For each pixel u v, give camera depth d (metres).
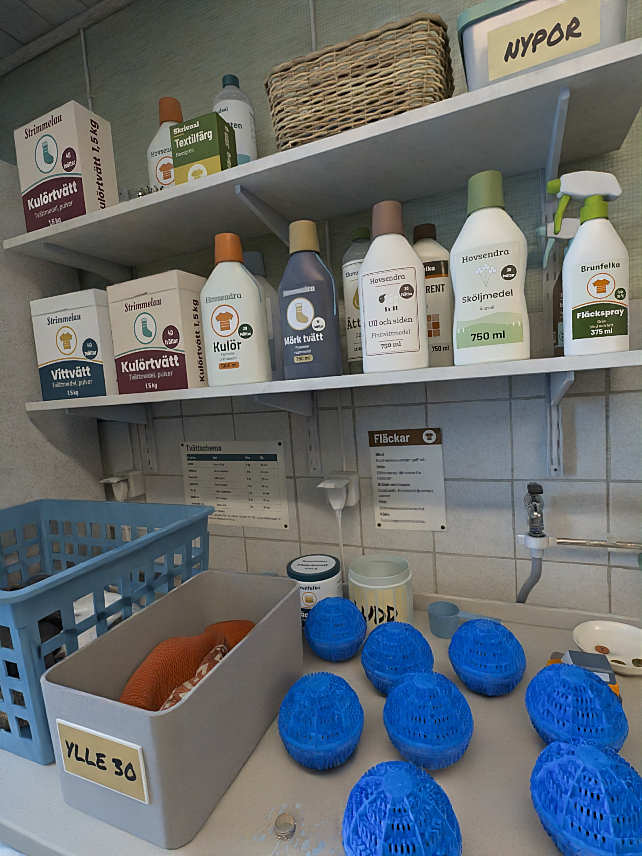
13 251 0.922
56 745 0.469
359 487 0.925
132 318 0.835
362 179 0.715
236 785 0.492
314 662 0.705
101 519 0.909
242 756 0.512
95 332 0.871
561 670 0.508
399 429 0.880
